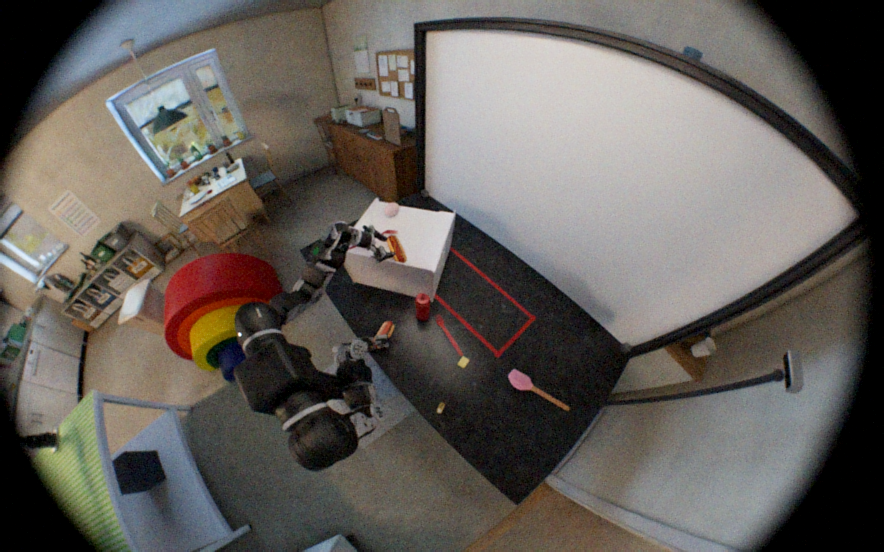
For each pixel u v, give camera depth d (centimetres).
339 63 180.4
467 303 94.1
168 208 176.5
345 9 112.0
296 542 67.7
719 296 38.3
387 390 95.8
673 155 34.1
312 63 176.4
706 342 57.9
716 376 55.0
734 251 30.6
